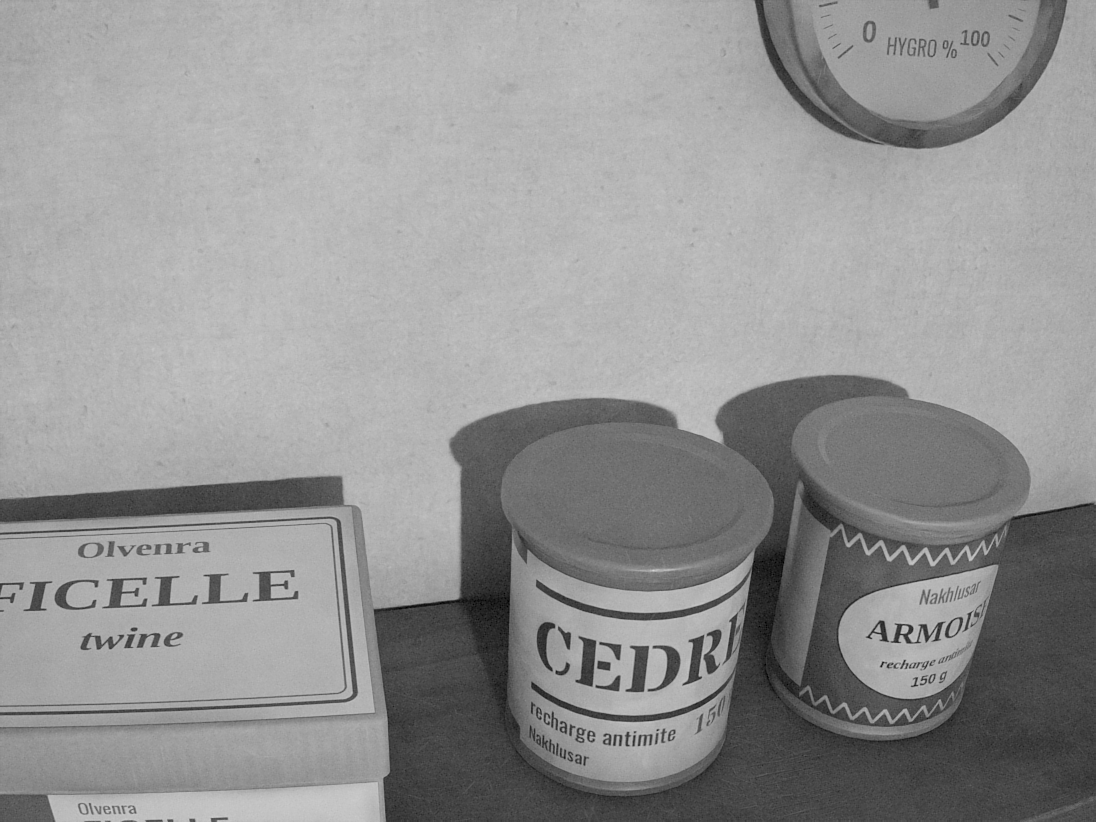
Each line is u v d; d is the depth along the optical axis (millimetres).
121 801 386
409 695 523
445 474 552
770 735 508
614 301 535
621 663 445
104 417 497
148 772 380
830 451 493
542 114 488
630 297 536
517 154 493
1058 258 589
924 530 451
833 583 484
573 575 435
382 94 468
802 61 474
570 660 451
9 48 419
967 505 459
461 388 535
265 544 463
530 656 467
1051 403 633
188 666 401
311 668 404
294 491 536
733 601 452
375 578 568
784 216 538
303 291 496
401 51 462
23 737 366
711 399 571
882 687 492
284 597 436
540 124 490
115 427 500
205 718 380
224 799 393
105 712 378
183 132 453
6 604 421
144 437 506
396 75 466
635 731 460
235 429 516
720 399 573
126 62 435
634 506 454
